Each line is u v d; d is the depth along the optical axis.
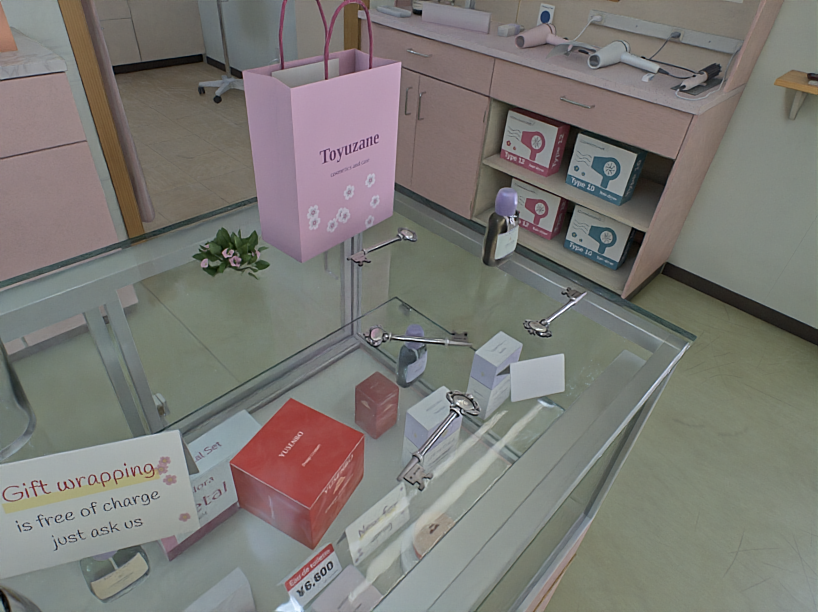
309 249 0.676
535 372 0.517
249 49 3.991
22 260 1.517
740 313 2.202
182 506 0.382
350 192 0.691
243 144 3.215
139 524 0.376
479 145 2.277
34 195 1.461
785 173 1.918
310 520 0.361
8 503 0.340
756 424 1.723
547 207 2.309
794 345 2.060
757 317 2.182
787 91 1.818
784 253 2.025
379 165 0.715
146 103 3.652
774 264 2.065
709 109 1.694
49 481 0.343
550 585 0.865
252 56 4.000
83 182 1.537
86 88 1.786
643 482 1.518
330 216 0.681
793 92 1.808
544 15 2.228
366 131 0.664
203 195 2.674
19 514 0.345
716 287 2.250
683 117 1.670
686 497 1.489
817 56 1.726
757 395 1.829
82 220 1.585
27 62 1.315
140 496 0.368
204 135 3.282
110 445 0.348
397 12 2.353
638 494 1.485
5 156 1.370
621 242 2.143
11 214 1.442
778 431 1.706
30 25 1.609
